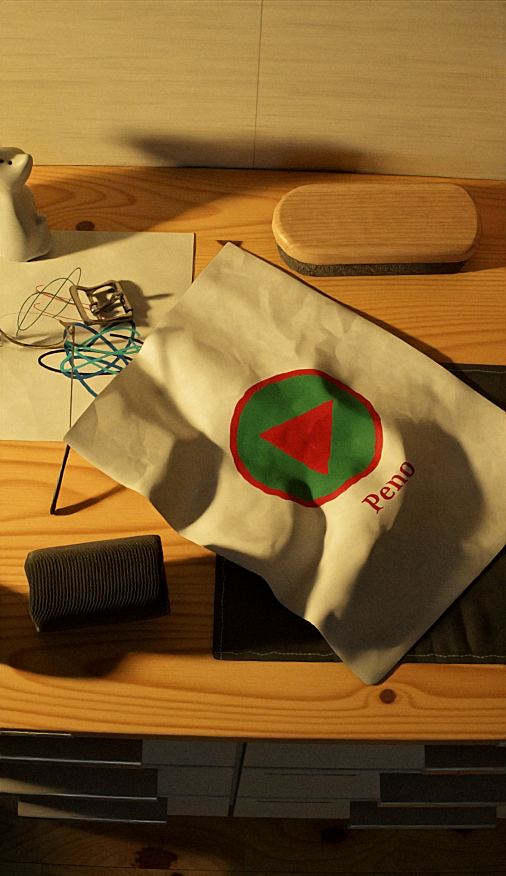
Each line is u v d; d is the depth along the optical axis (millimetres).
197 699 775
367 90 853
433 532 812
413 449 832
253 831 1500
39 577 749
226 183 938
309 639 792
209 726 768
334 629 775
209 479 831
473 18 777
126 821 1231
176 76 844
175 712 771
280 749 898
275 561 792
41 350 874
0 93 863
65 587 747
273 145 918
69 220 921
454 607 802
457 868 1484
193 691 777
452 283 905
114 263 905
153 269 903
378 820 1234
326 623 773
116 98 868
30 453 842
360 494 811
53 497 817
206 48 815
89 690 776
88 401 858
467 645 792
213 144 918
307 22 788
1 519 822
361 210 882
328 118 885
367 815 1236
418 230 876
